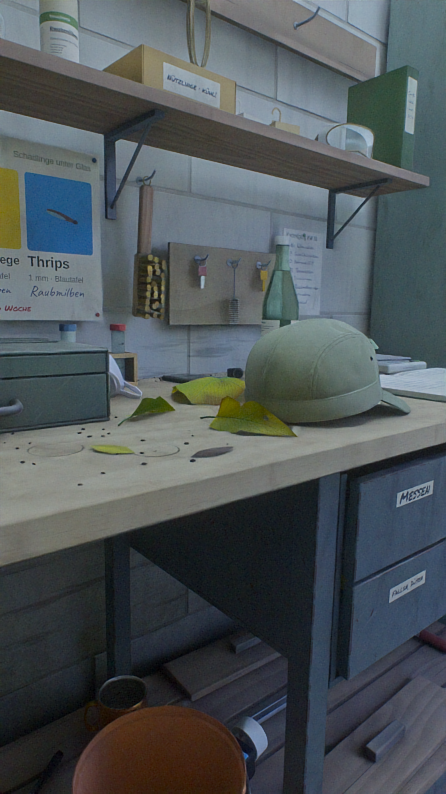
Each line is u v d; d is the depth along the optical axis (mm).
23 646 1047
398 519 699
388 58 1446
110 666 1111
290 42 1202
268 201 1293
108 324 1066
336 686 1144
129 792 782
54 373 624
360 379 669
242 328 1296
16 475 453
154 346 1142
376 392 686
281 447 562
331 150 1076
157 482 441
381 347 1546
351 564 653
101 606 1149
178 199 1129
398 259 1478
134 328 1105
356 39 1338
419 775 927
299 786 684
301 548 643
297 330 693
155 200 1095
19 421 607
